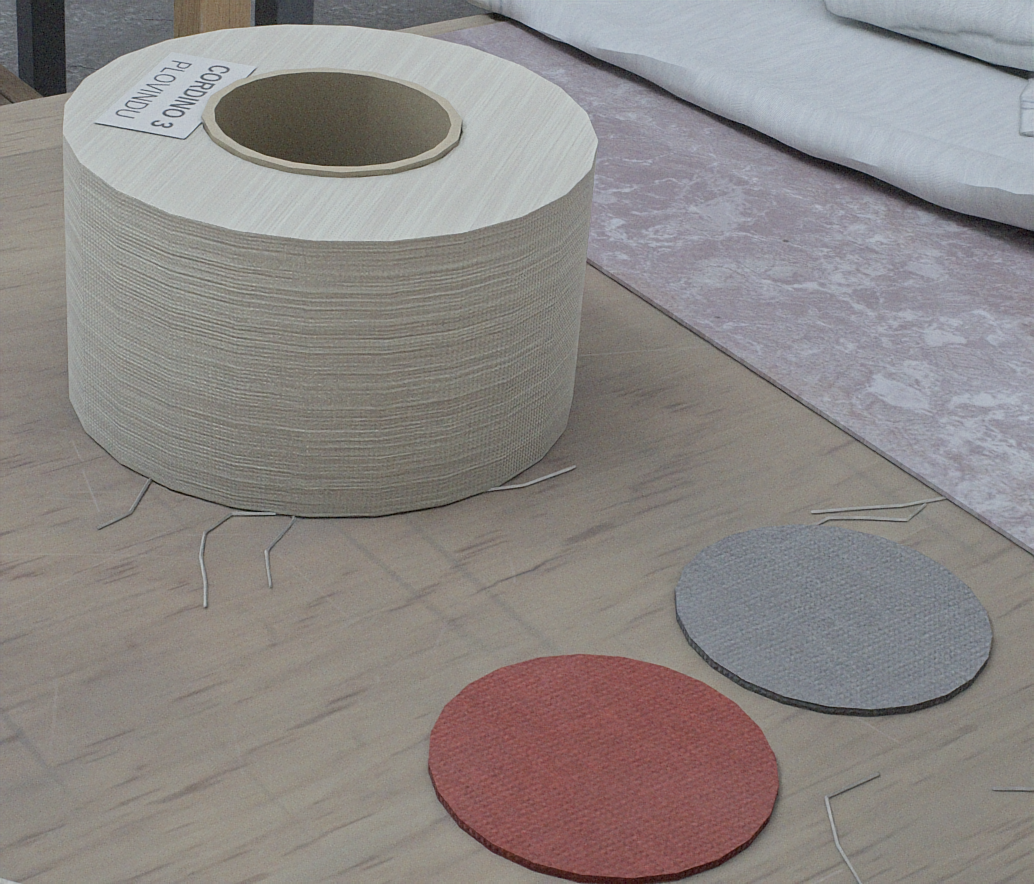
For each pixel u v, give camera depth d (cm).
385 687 34.7
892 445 41.7
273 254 36.1
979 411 43.0
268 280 36.3
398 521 38.6
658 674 35.3
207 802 32.2
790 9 59.2
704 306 45.8
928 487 40.9
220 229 36.1
